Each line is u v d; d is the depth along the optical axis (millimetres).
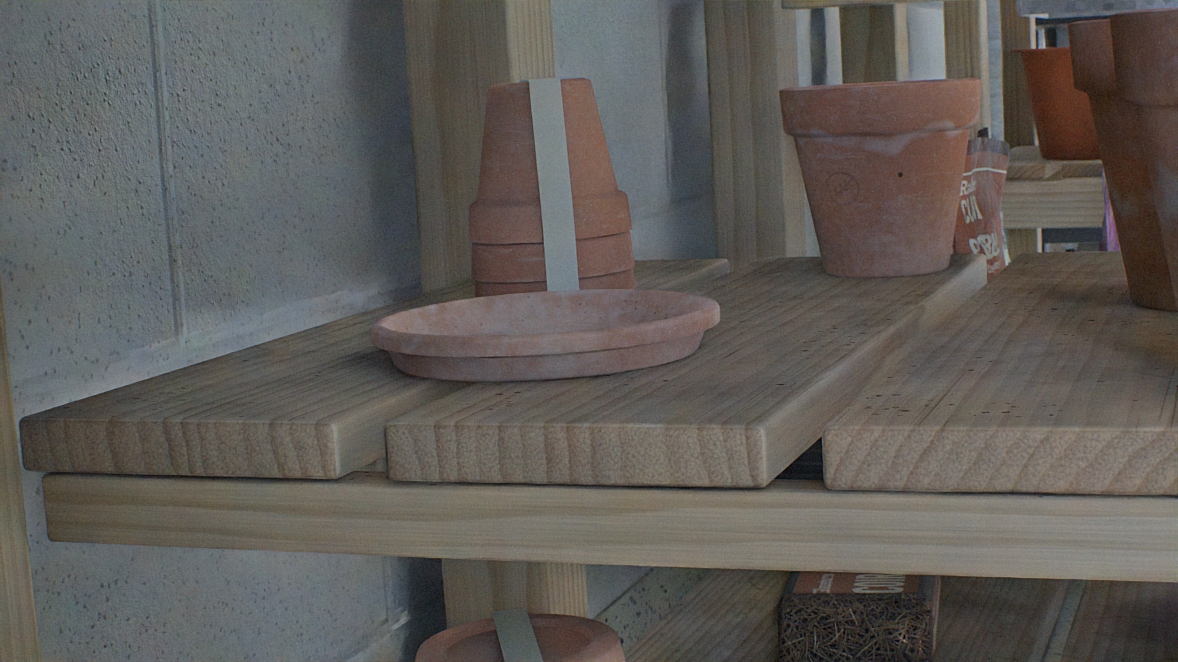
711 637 1285
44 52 821
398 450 600
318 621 1060
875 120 884
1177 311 742
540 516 587
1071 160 2466
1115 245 1334
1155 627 1242
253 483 621
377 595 1130
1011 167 2439
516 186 828
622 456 575
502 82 1082
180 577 925
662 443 570
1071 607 1772
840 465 552
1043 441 531
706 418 575
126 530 641
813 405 619
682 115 1721
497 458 589
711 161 1809
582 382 655
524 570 1126
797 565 562
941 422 547
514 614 752
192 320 937
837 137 898
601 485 584
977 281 969
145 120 897
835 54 2331
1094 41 729
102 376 863
